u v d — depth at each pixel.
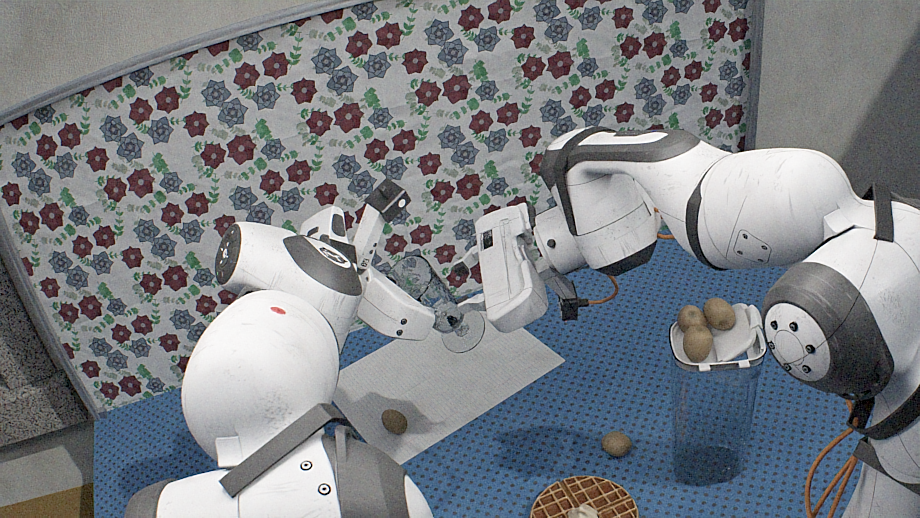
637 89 1.611
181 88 1.082
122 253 1.140
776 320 0.573
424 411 1.344
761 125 2.010
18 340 1.156
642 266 1.734
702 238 0.700
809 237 0.624
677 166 0.731
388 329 0.854
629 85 1.595
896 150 2.364
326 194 1.344
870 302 0.553
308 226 0.865
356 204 1.390
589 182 0.871
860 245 0.587
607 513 1.159
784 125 2.054
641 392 1.406
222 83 1.125
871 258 0.574
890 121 2.277
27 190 0.962
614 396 1.396
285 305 0.485
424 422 1.321
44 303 1.066
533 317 0.970
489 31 1.366
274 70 1.171
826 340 0.544
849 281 0.555
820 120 2.116
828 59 2.013
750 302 1.630
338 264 0.725
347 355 1.459
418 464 1.237
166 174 1.134
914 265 0.581
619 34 1.519
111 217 1.098
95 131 1.012
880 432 0.591
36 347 1.192
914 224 0.613
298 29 1.161
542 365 1.461
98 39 1.046
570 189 0.877
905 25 2.101
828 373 0.556
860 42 2.043
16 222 0.968
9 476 1.258
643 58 1.579
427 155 1.425
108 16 1.038
